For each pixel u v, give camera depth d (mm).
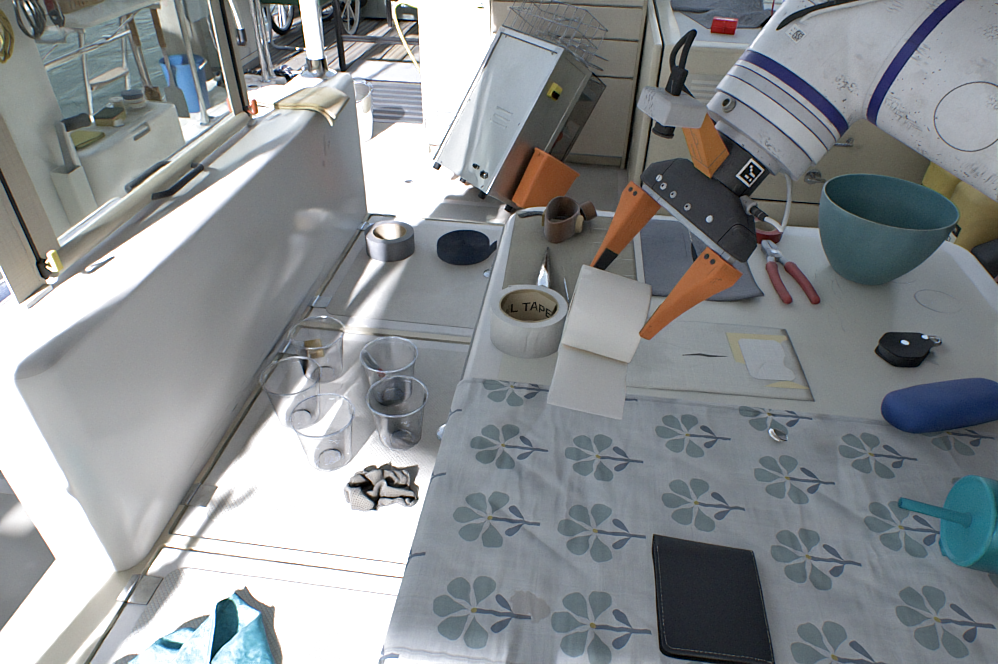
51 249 831
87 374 787
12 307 797
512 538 651
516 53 2617
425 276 1533
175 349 959
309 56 1505
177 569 924
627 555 639
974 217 2056
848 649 571
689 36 468
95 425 809
